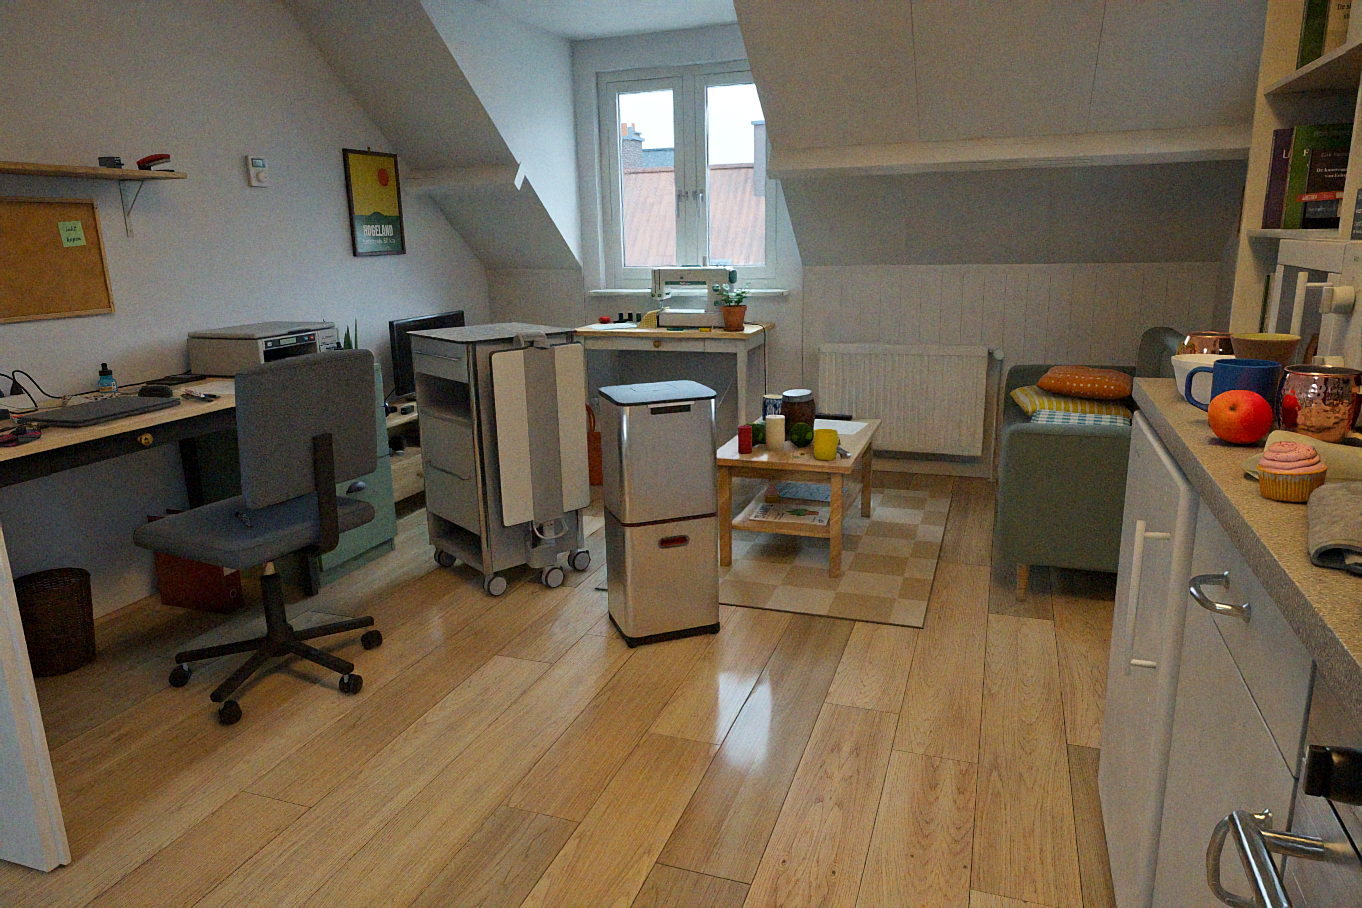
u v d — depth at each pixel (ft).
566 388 9.790
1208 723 3.542
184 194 10.435
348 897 5.500
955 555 10.958
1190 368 4.749
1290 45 7.302
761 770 6.692
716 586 8.857
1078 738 7.009
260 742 7.227
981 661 8.283
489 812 6.280
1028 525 9.234
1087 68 10.149
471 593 10.145
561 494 9.933
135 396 8.640
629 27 14.108
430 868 5.736
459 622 9.389
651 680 8.078
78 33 9.156
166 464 10.419
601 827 6.093
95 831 6.177
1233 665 3.236
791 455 10.361
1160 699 4.245
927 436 14.128
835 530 10.148
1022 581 9.529
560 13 13.111
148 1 9.865
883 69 10.719
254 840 6.046
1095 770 6.600
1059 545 9.172
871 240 13.606
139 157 9.872
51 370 9.098
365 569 10.961
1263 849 2.285
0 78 8.482
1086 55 10.001
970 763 6.720
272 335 10.157
